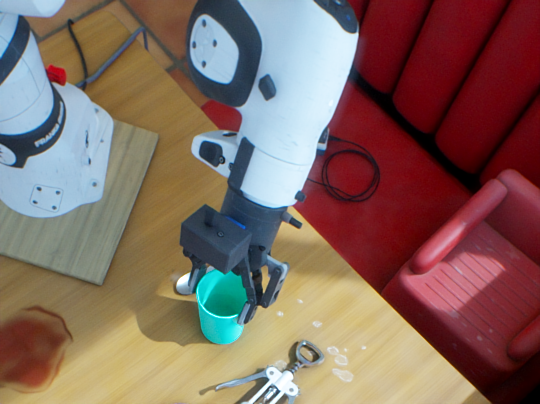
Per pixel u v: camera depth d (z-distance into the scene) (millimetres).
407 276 1115
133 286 863
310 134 597
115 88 970
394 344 863
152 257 880
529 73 1092
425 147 1481
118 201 895
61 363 817
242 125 618
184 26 2003
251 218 651
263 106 584
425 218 1285
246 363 837
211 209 607
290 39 546
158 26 1994
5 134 748
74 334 832
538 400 1419
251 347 845
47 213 871
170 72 1947
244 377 830
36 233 867
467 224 1083
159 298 860
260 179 617
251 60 571
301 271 891
